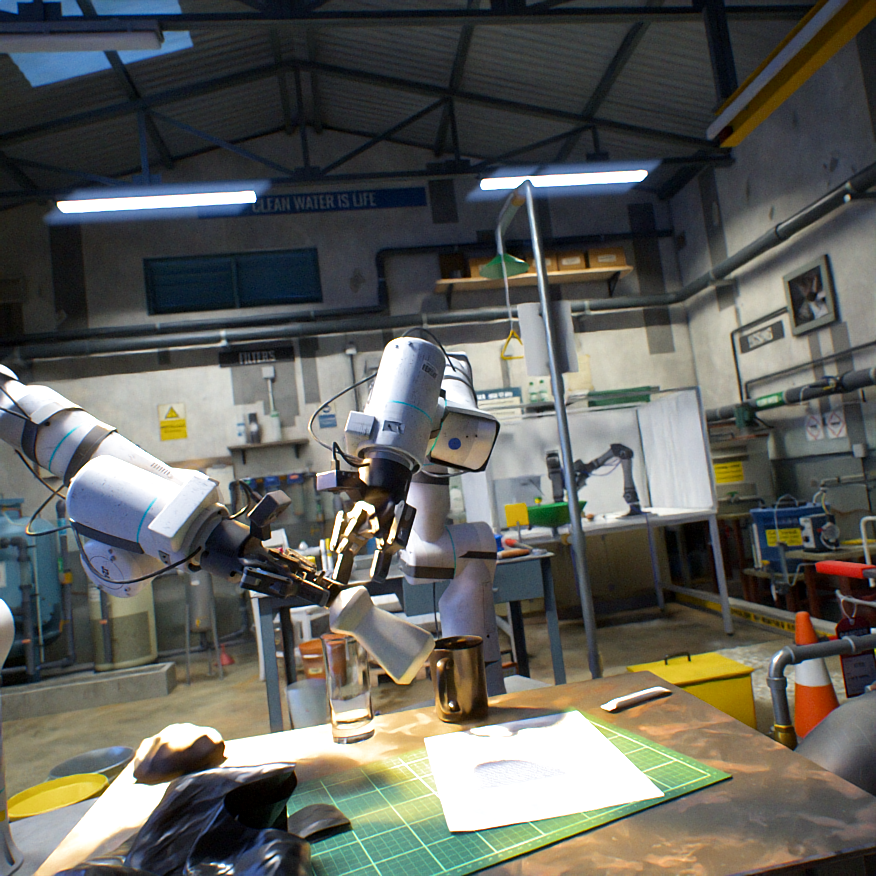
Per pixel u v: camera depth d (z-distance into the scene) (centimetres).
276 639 496.2
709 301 573.0
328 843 66.4
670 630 437.4
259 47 476.1
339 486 87.7
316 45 482.9
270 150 575.0
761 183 488.7
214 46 457.8
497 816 67.4
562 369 275.0
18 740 372.6
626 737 83.5
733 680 254.5
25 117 457.8
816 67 279.0
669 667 269.9
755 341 515.7
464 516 504.5
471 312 564.9
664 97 490.7
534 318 275.5
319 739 97.4
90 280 545.0
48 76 431.3
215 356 552.3
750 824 60.7
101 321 543.0
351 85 523.6
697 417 425.4
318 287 574.6
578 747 82.1
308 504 550.8
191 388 547.3
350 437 95.6
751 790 66.8
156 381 544.2
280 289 572.7
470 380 132.8
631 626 462.2
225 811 56.9
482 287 581.5
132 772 93.5
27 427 102.0
